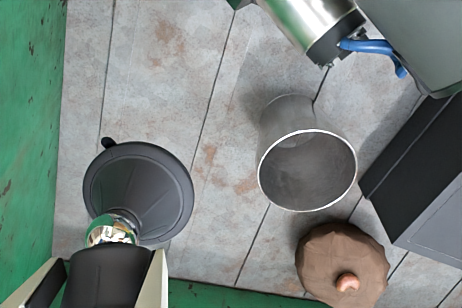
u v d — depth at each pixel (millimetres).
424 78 282
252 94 487
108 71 462
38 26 350
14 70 318
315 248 548
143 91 480
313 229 566
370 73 476
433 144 458
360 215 595
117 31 438
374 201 519
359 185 554
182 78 473
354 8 335
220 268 653
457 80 255
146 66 463
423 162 463
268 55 461
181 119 502
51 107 445
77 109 490
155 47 452
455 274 679
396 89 489
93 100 485
